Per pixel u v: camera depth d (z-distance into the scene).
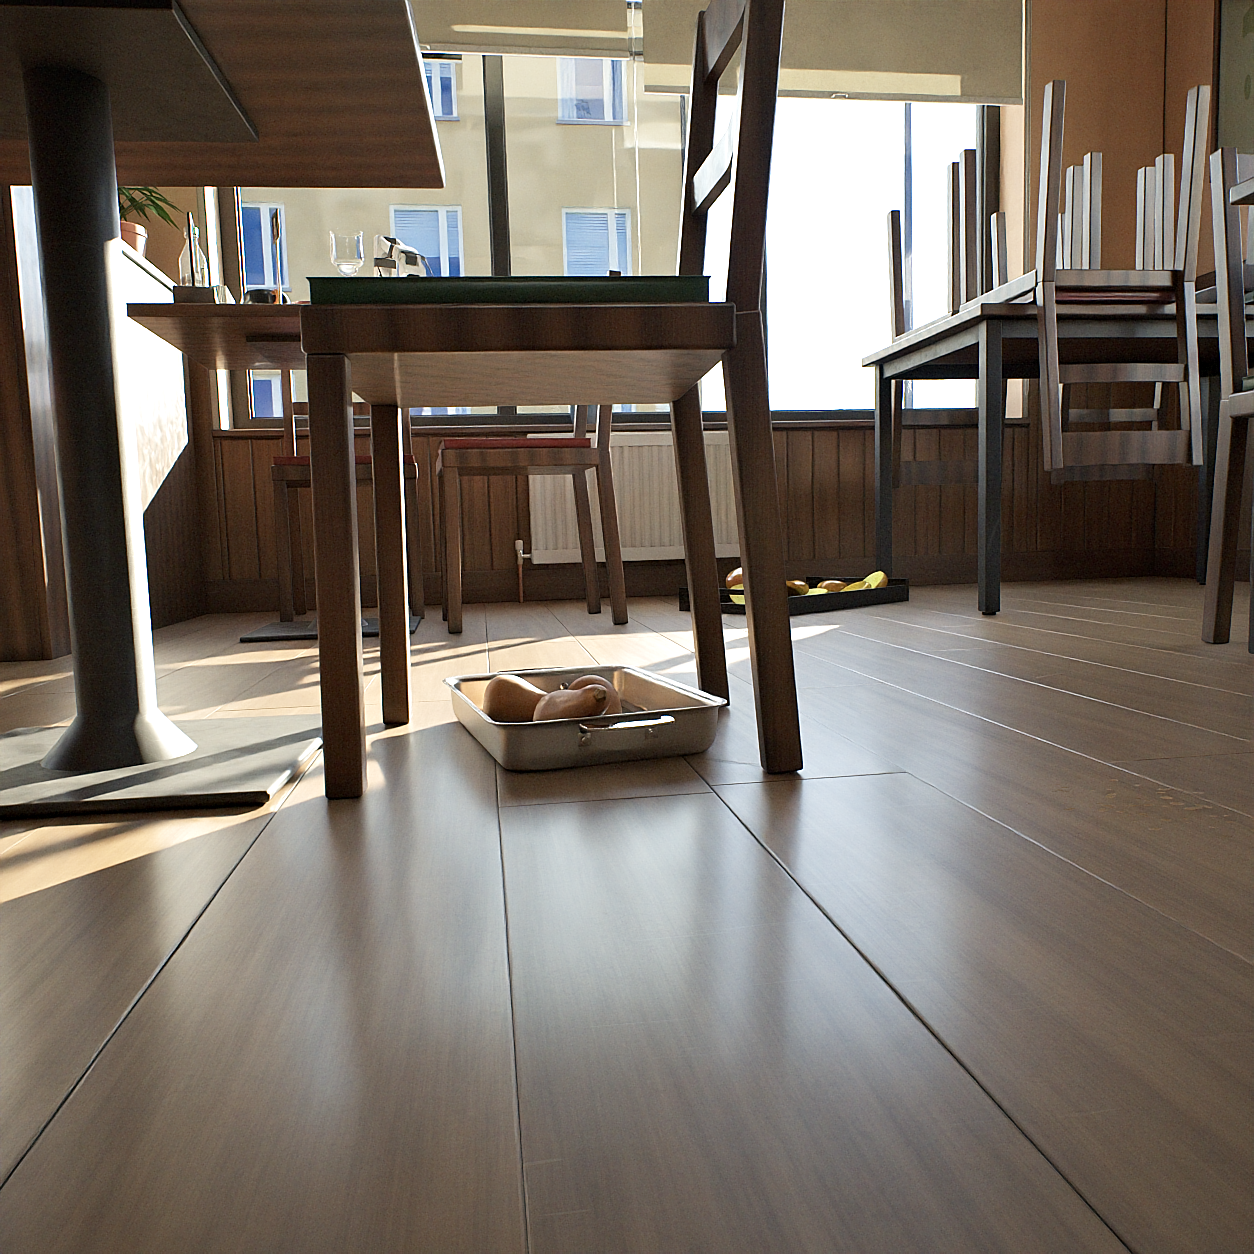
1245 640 1.830
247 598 3.318
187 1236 0.342
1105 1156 0.369
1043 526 3.727
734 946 0.564
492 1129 0.398
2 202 2.005
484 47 3.242
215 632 2.625
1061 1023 0.467
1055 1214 0.340
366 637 2.373
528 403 1.242
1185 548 3.616
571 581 3.471
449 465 2.366
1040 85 3.573
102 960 0.571
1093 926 0.577
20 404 2.044
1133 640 1.879
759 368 0.909
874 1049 0.449
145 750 1.022
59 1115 0.417
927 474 3.234
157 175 1.296
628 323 0.891
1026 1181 0.357
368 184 1.352
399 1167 0.376
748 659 1.776
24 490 2.059
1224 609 1.780
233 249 3.379
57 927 0.623
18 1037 0.484
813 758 1.011
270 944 0.587
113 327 1.009
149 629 1.060
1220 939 0.554
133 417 1.041
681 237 1.239
